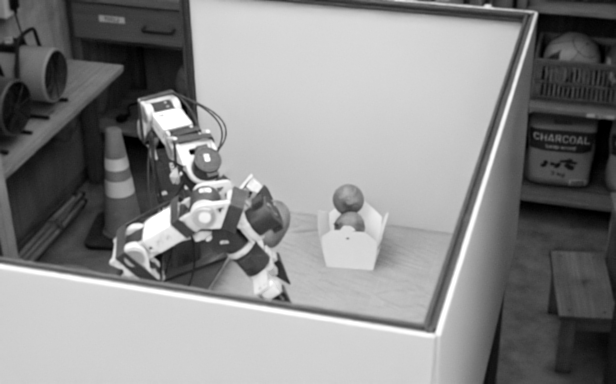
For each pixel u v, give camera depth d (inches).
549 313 152.31
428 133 103.34
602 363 142.90
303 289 99.99
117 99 193.60
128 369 62.48
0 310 63.04
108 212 168.33
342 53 101.78
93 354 62.68
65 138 176.87
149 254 76.61
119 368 62.64
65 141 177.00
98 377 63.48
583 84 161.78
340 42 101.29
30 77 147.19
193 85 107.30
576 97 163.17
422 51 99.45
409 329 55.91
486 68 98.53
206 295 58.74
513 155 88.55
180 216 75.69
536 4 156.62
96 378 63.56
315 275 101.93
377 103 103.29
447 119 102.07
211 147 87.54
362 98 103.48
